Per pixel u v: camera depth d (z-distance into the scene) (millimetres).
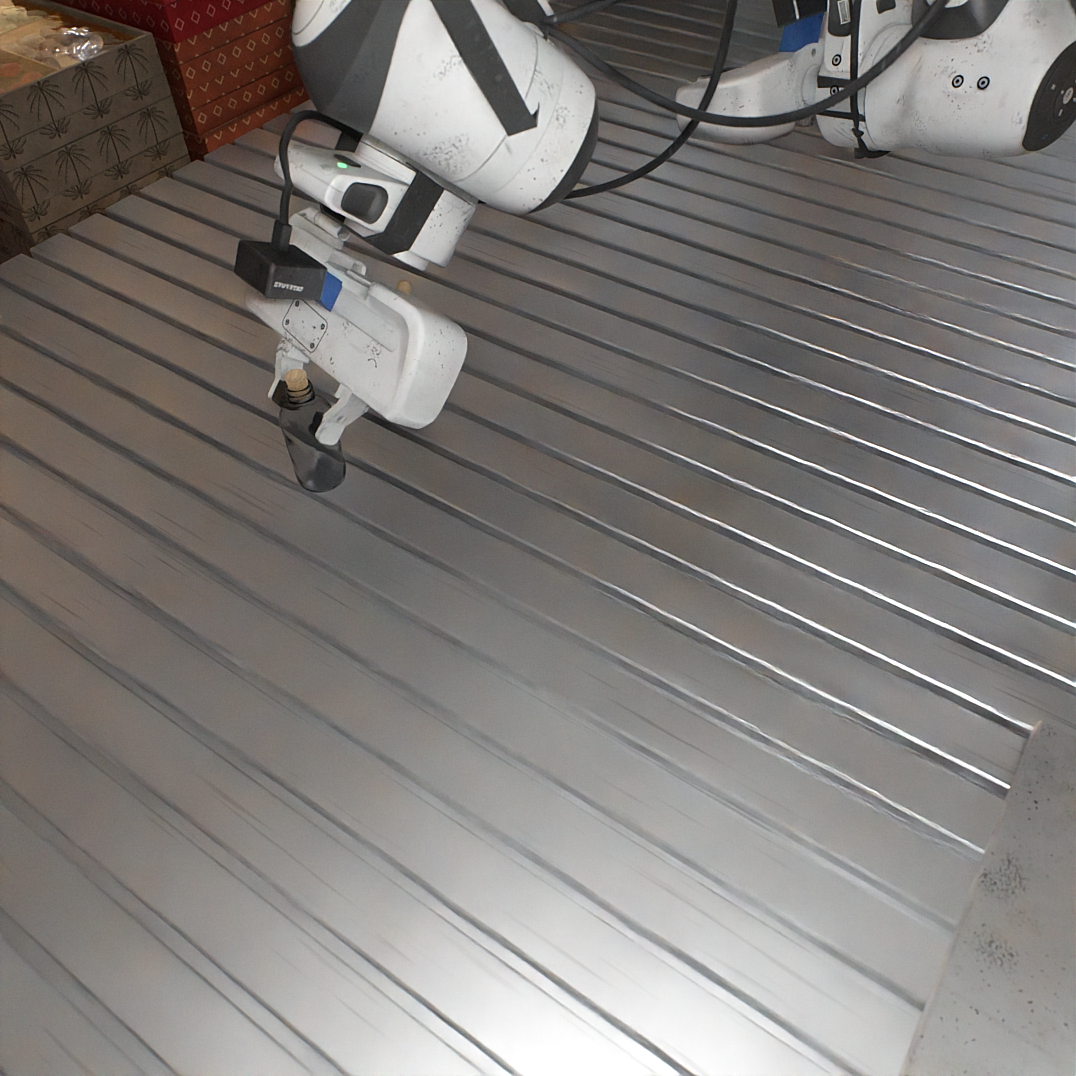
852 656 616
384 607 666
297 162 581
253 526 716
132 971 494
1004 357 819
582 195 656
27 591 668
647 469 736
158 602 659
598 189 649
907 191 1010
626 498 716
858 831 536
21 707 604
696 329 855
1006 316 865
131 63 1129
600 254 942
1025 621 631
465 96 501
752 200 1005
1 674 630
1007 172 1033
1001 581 654
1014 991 464
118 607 656
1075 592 647
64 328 878
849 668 610
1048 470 727
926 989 480
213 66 1227
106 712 600
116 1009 482
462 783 562
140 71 1142
